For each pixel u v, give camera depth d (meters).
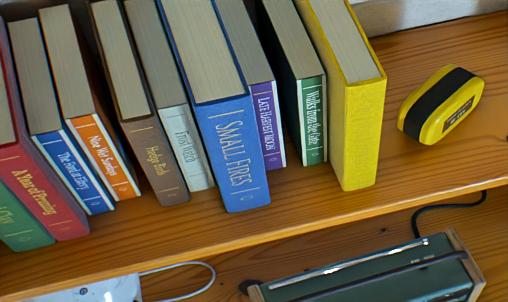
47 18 0.672
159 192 0.730
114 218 0.754
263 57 0.653
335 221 0.764
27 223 0.687
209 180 0.758
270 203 0.764
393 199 0.768
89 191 0.712
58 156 0.645
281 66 0.700
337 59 0.613
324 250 1.237
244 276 1.212
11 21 0.702
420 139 0.780
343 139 0.678
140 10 0.678
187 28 0.616
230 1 0.685
